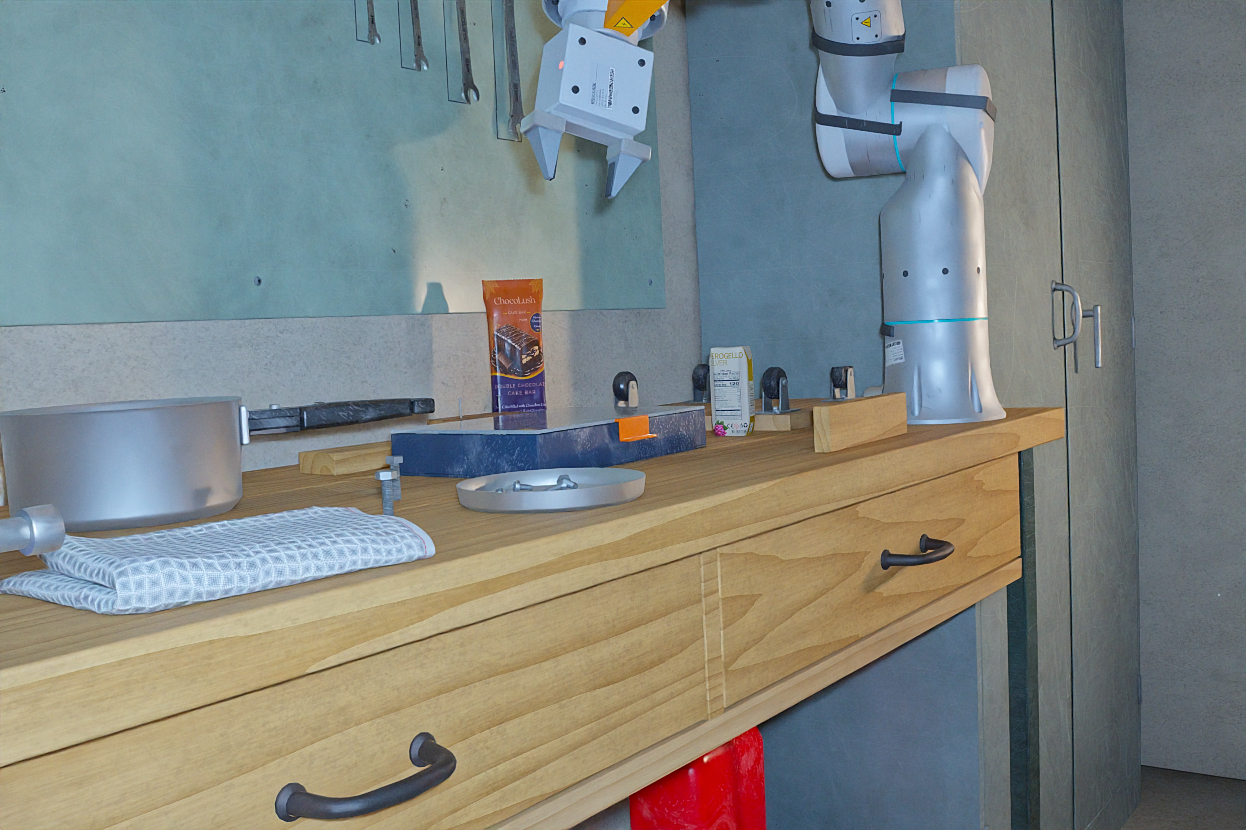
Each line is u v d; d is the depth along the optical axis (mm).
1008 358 1837
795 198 1849
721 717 982
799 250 1853
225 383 1275
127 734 567
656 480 1021
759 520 963
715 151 1927
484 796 762
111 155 1151
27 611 603
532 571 748
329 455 1191
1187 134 2532
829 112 1463
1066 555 2067
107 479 872
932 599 1321
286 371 1338
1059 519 2035
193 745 596
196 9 1224
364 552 663
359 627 638
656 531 852
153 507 886
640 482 906
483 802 761
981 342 1447
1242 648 2550
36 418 869
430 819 725
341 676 671
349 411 1018
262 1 1288
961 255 1426
